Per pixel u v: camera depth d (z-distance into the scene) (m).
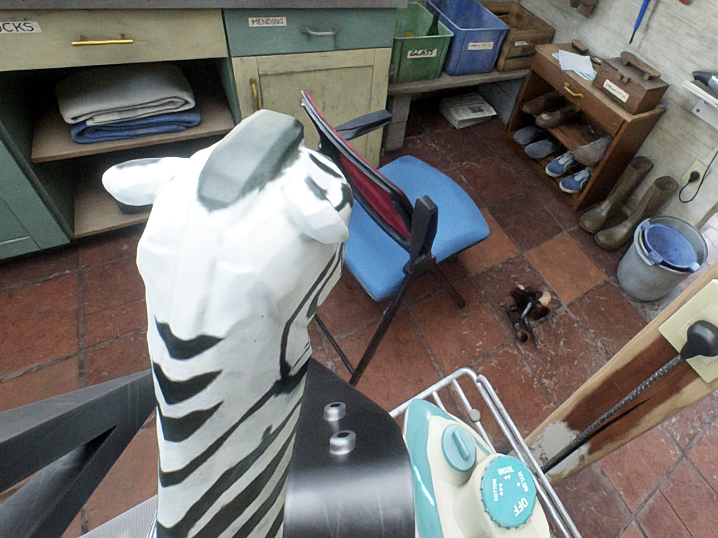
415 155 2.109
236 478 0.114
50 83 1.310
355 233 1.127
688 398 0.508
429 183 1.333
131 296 1.272
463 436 0.370
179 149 1.578
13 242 1.156
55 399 0.092
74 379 1.085
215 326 0.086
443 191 1.321
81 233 1.273
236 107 1.289
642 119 1.761
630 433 0.605
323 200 0.085
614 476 1.230
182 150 1.575
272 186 0.092
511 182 2.137
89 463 0.093
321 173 0.105
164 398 0.088
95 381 1.092
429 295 1.531
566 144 2.023
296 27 1.211
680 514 1.198
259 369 0.100
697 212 1.831
